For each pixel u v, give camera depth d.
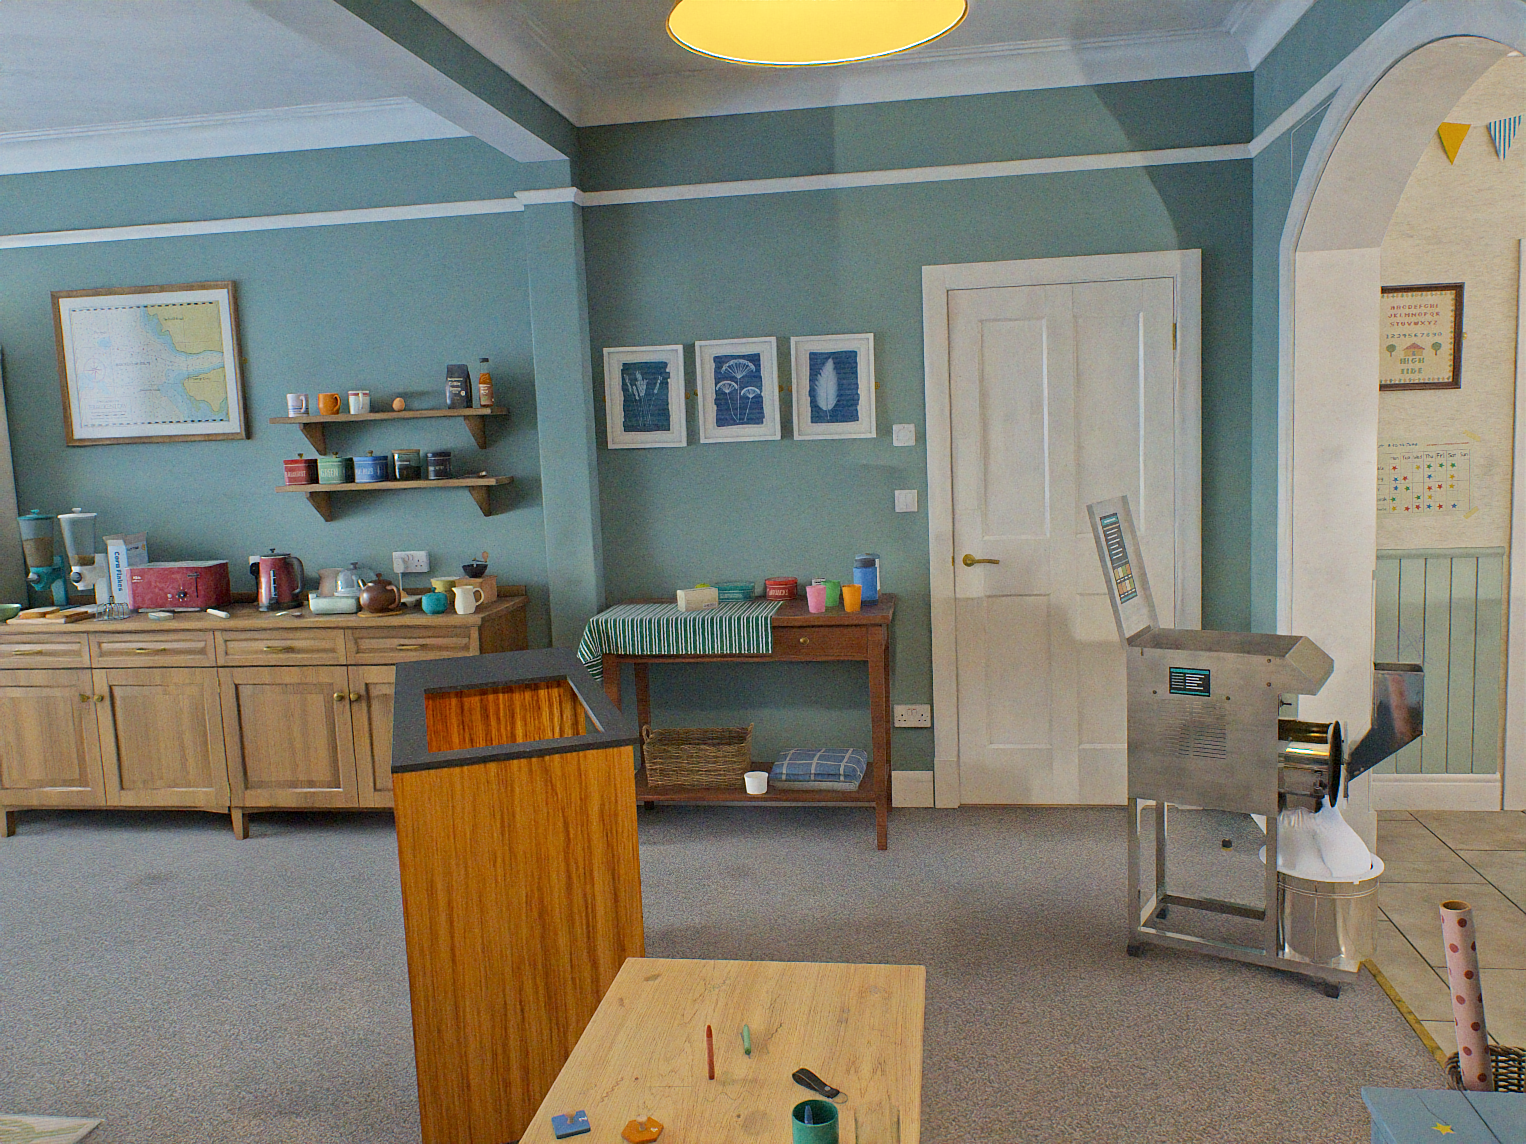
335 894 4.172
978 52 4.348
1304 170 3.670
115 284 5.087
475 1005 2.538
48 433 5.221
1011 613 4.710
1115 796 4.728
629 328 4.782
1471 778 4.504
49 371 5.183
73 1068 3.077
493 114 3.918
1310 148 3.602
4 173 5.088
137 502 5.198
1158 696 3.308
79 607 5.097
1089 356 4.546
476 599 4.722
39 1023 3.327
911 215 4.566
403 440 4.982
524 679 3.235
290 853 4.605
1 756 4.866
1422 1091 1.915
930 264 4.578
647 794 4.499
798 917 3.812
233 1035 3.212
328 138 4.847
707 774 4.684
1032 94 4.448
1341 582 3.976
